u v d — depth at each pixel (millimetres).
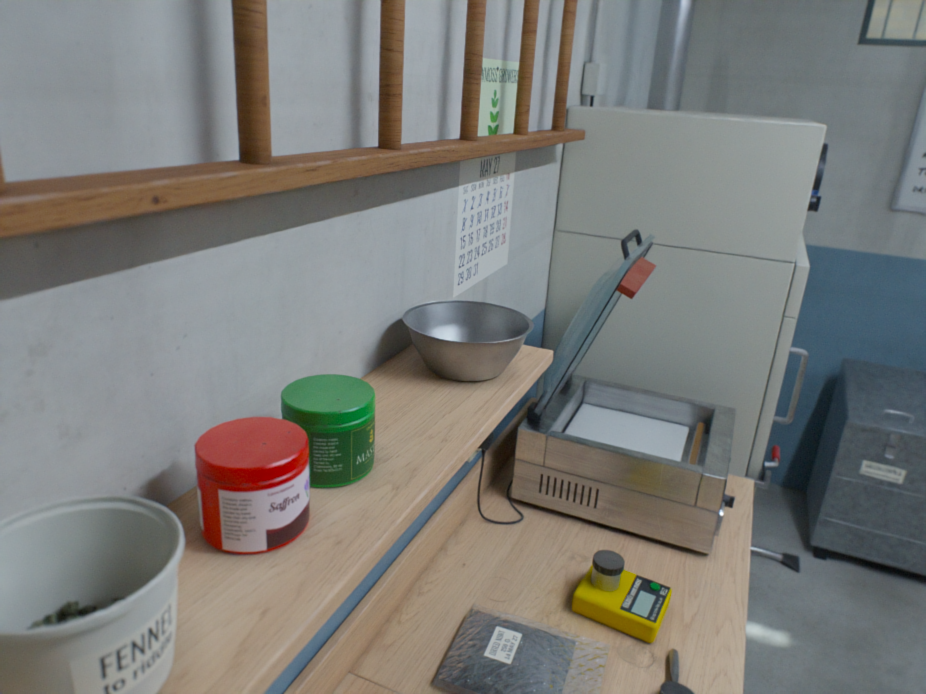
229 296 722
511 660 1112
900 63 2781
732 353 1775
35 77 490
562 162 1802
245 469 589
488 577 1369
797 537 3073
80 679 416
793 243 1642
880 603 2693
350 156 755
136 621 430
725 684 1153
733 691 1140
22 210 420
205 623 541
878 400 2786
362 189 925
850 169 2958
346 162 738
